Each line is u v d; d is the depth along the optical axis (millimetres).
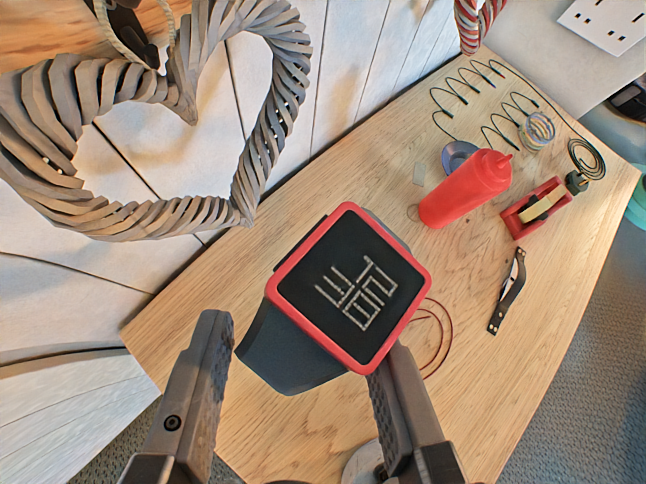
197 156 250
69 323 247
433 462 51
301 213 418
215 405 75
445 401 354
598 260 460
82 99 77
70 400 349
